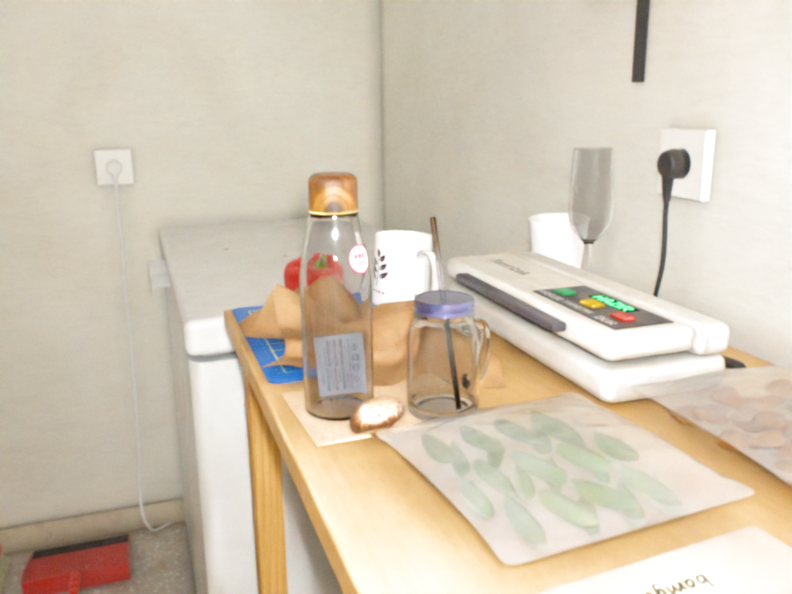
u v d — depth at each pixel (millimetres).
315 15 1968
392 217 2077
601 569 474
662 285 1029
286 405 730
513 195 1407
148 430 2084
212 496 1191
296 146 2033
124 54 1843
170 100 1902
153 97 1888
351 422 646
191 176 1962
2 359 1917
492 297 869
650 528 518
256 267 1458
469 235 1609
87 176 1881
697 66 929
